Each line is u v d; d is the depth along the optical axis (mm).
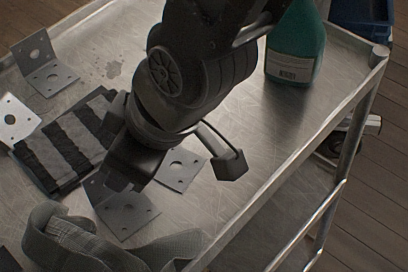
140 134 445
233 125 686
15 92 741
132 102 425
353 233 1440
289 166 623
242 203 611
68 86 744
